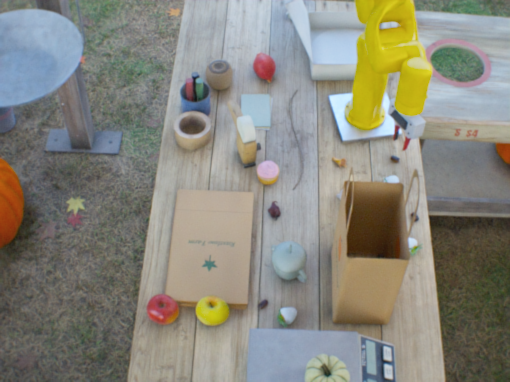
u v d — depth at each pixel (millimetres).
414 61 1775
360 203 1786
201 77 2334
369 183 1725
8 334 2577
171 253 1912
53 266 2763
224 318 1775
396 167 2138
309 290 1881
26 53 2320
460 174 2788
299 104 2276
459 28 2593
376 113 2180
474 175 2788
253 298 1862
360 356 1686
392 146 2186
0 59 2300
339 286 1705
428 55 2496
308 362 1593
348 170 2125
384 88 2113
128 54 3485
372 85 2081
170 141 2168
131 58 3469
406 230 1654
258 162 2131
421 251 1964
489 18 2637
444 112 2335
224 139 2180
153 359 1748
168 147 2154
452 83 2417
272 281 1894
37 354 2536
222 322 1784
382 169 2131
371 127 2196
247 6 2556
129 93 3325
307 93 2306
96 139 3144
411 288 1893
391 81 2354
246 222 1980
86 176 3024
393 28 2015
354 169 2128
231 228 1966
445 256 2854
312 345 1674
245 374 1734
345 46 2442
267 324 1818
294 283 1892
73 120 2970
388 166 2139
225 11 2536
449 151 2857
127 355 2552
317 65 2293
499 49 2534
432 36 2558
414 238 1989
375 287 1686
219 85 2273
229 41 2442
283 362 1645
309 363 1585
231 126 2212
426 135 2360
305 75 2355
